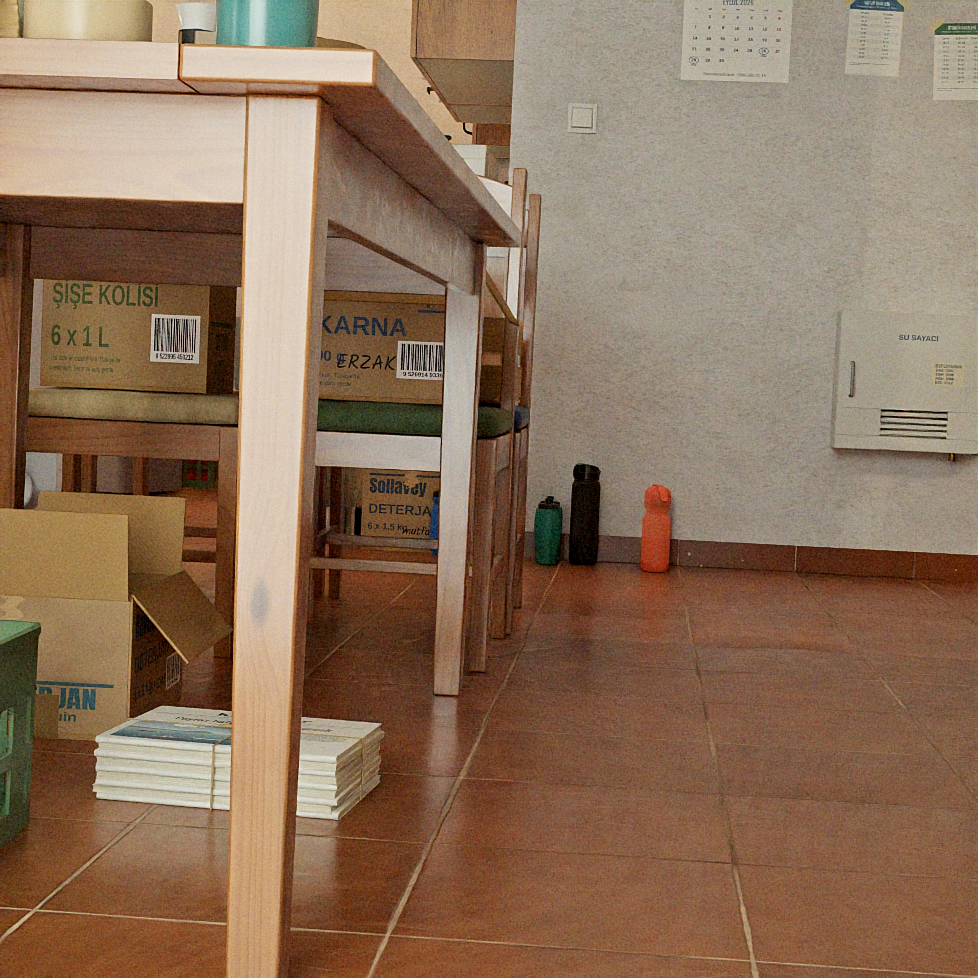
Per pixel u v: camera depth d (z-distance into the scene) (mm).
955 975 1599
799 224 5052
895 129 5015
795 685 3135
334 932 1641
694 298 5088
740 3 5029
